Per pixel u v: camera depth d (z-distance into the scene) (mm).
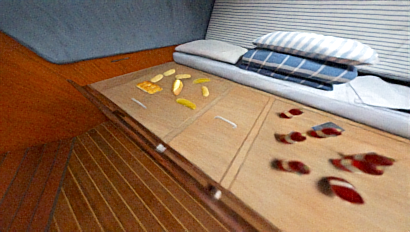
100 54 561
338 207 271
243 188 290
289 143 375
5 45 376
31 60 435
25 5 342
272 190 290
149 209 517
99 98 538
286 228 239
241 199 272
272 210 260
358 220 255
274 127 458
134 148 737
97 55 556
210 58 765
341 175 328
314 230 239
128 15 540
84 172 616
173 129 422
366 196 292
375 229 245
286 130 449
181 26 801
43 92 517
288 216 254
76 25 440
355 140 430
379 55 574
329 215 259
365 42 577
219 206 227
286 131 445
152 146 344
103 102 518
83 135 789
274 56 515
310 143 408
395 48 539
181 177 253
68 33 439
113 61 650
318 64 463
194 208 528
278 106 569
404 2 472
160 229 471
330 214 260
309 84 533
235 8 813
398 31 514
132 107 502
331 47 405
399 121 414
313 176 322
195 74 808
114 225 473
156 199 545
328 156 373
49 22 392
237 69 675
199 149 366
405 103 411
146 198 546
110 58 630
